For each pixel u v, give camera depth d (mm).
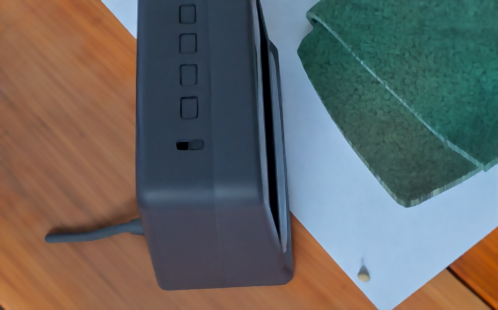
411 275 454
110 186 479
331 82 495
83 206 474
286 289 452
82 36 520
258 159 387
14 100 502
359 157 482
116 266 459
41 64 512
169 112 396
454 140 472
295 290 452
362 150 480
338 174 479
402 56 490
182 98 400
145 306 450
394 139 483
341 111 490
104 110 498
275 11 525
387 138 483
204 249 416
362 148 481
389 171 474
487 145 463
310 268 457
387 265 457
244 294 452
